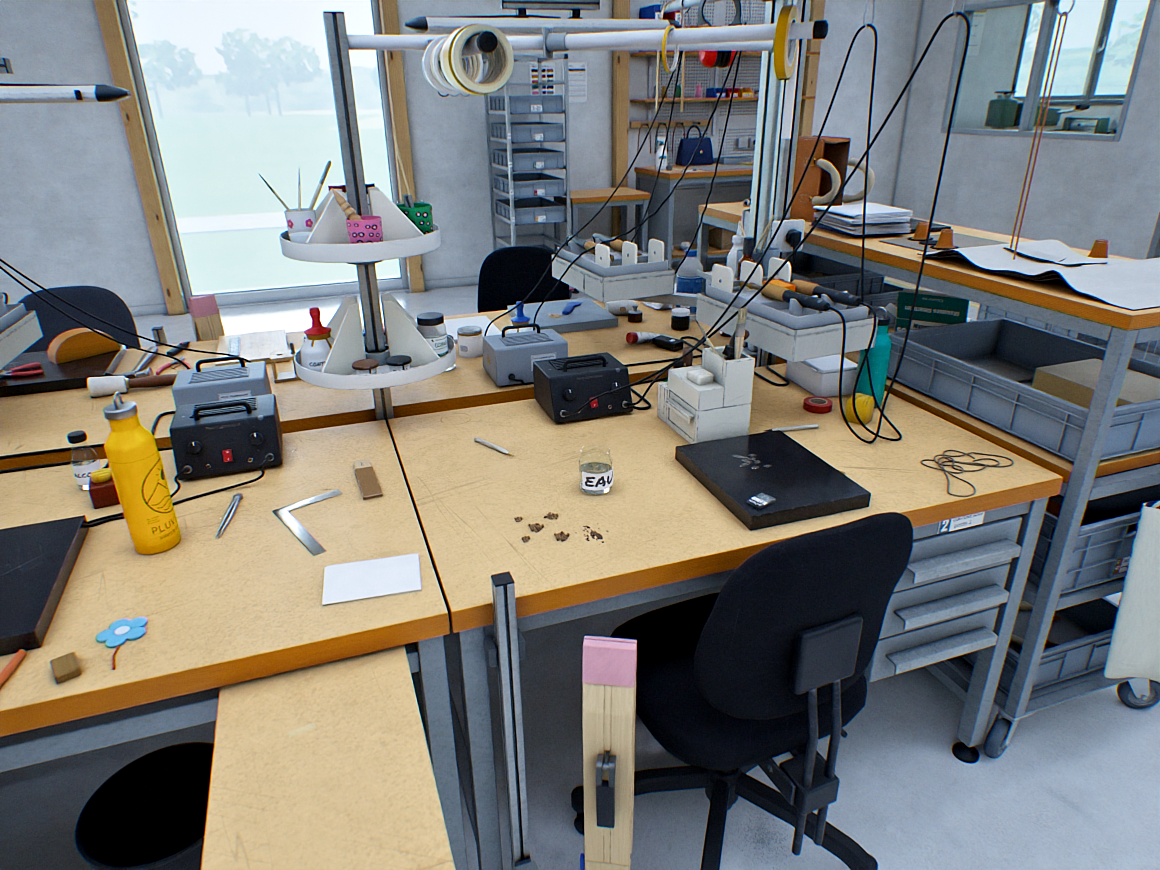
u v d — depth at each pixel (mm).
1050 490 1512
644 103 6366
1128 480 1556
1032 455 1610
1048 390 1784
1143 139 5257
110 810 1438
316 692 1061
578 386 1787
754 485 1434
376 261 1690
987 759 1822
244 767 943
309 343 1723
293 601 1174
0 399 1995
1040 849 1605
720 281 1816
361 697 1050
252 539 1342
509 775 1271
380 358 1773
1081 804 1704
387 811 882
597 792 1149
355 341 1728
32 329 1910
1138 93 5243
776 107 1963
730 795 1597
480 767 1299
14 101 1604
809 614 1151
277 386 2053
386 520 1395
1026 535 1558
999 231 6452
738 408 1651
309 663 1097
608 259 2061
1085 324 1455
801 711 1355
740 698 1229
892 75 7031
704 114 6575
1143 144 5262
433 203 6108
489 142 5929
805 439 1691
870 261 1985
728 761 1293
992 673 1710
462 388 2018
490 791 1329
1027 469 1543
